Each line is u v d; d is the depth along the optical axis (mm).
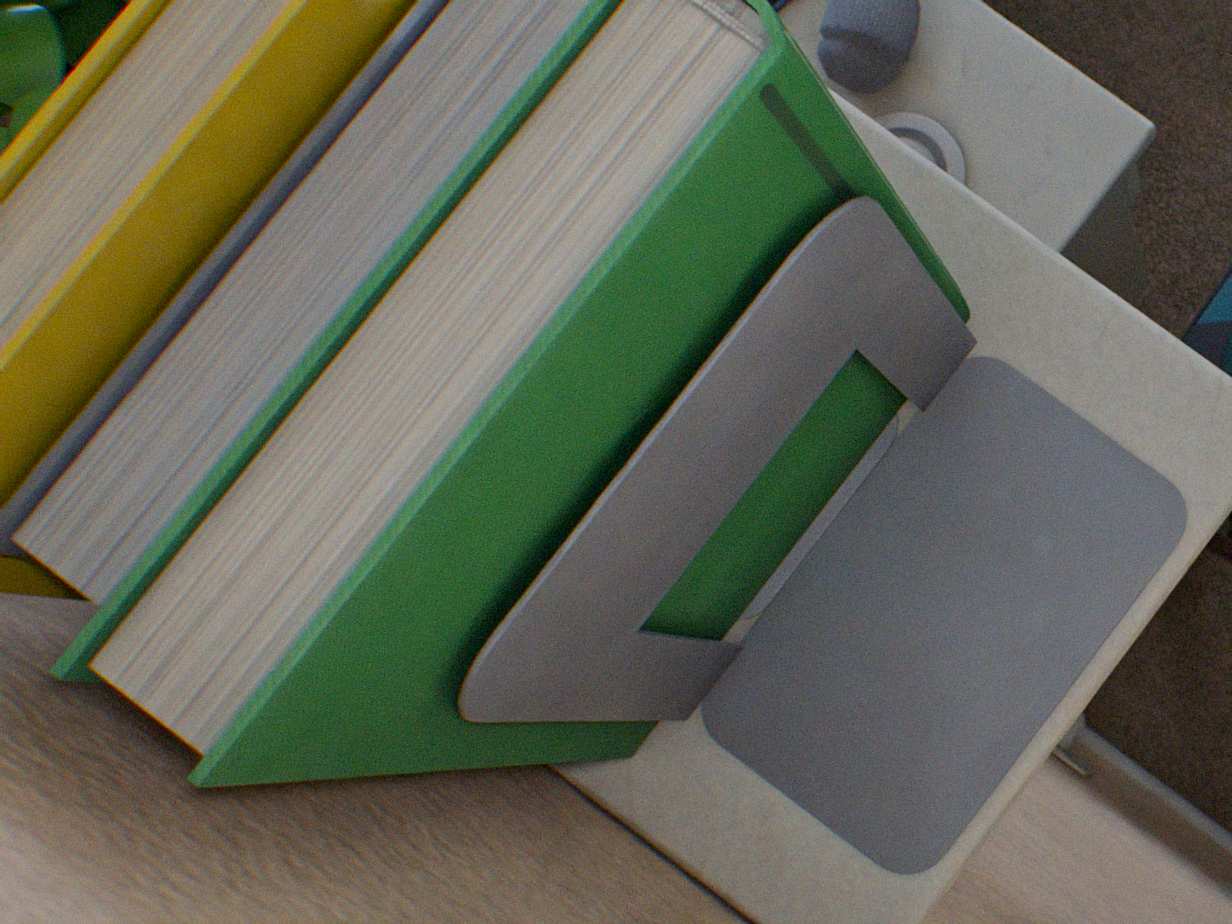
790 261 363
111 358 319
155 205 304
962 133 1546
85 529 318
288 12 304
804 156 350
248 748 306
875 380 484
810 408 451
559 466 343
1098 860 1165
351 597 304
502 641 358
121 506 318
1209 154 2160
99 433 320
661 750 516
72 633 377
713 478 404
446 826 421
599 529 365
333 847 367
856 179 380
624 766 516
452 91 326
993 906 783
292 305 322
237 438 319
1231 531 2007
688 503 400
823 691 516
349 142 325
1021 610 518
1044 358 528
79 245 303
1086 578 519
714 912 501
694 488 398
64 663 302
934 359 499
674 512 396
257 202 321
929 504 522
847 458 508
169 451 319
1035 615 518
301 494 308
